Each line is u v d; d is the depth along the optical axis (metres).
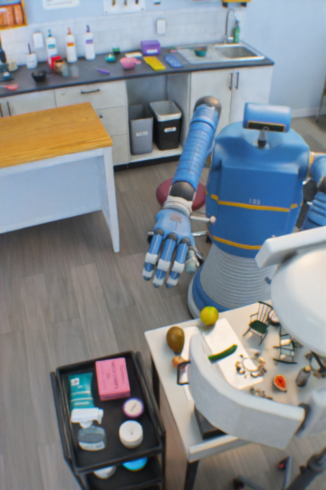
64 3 3.258
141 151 3.830
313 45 4.165
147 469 1.500
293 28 3.979
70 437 1.247
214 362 1.498
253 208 2.005
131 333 2.551
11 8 3.075
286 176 1.866
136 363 1.447
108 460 1.194
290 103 4.576
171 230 1.141
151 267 1.126
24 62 3.480
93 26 3.454
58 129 2.594
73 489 1.863
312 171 1.818
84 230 3.255
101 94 3.268
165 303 2.723
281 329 1.600
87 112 2.767
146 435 1.291
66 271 2.934
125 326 2.589
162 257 1.110
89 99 3.266
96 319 2.628
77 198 3.019
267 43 4.019
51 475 1.910
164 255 1.111
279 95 4.467
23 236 3.207
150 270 1.128
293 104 4.596
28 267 2.962
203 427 1.257
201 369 1.085
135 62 3.286
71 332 2.554
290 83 4.403
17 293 2.783
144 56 3.560
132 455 1.206
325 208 1.482
